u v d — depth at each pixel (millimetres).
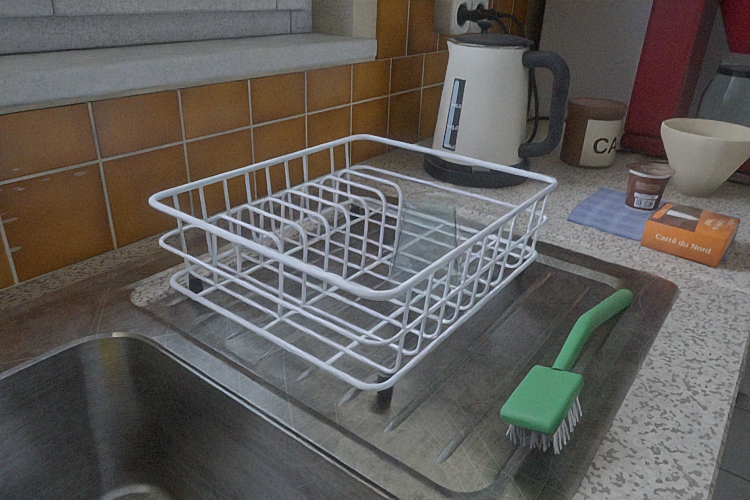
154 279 591
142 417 529
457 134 879
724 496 1462
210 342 501
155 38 711
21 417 462
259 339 508
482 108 851
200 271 610
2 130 519
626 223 774
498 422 423
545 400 386
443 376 466
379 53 938
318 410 428
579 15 1281
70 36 629
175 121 663
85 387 502
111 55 611
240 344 500
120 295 556
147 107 629
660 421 424
